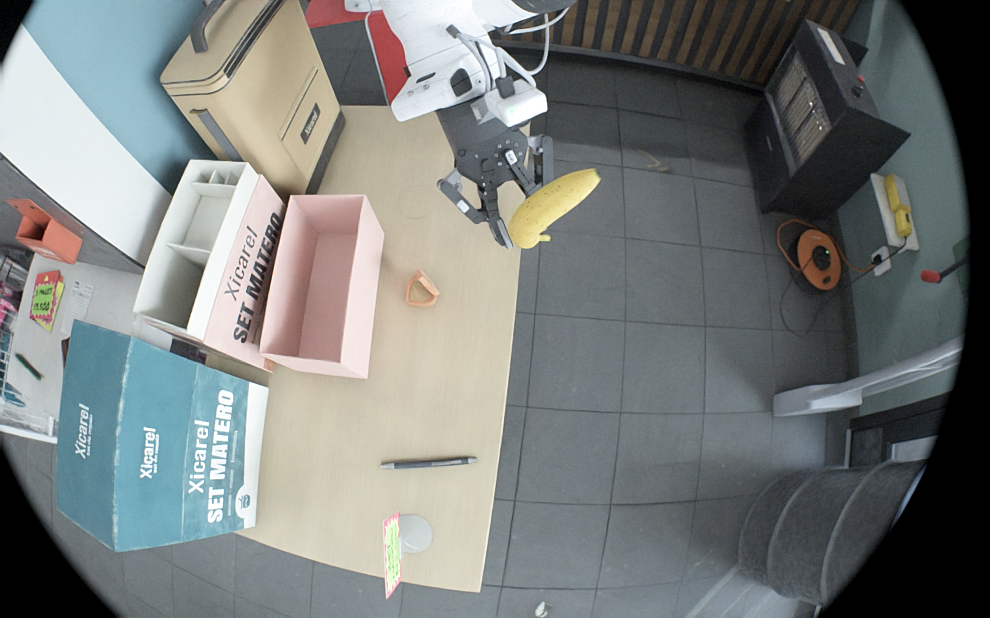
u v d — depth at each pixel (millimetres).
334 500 591
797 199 1378
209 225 573
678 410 1304
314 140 734
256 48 512
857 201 1316
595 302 1465
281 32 557
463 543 561
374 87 1886
